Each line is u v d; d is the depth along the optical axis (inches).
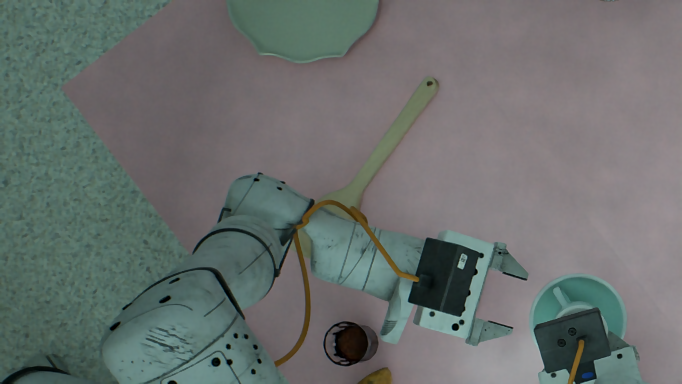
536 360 45.53
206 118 45.97
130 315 24.82
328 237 37.08
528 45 46.16
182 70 46.06
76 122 45.99
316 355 45.51
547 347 34.90
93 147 45.94
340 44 45.84
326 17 45.89
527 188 45.87
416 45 46.15
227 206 36.29
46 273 45.68
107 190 45.86
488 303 45.64
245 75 46.06
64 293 45.64
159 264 45.71
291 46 45.83
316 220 36.92
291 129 45.96
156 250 45.74
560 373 39.49
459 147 45.95
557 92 46.07
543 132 45.99
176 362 24.48
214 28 46.15
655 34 46.20
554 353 34.93
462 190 45.86
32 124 45.98
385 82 46.07
